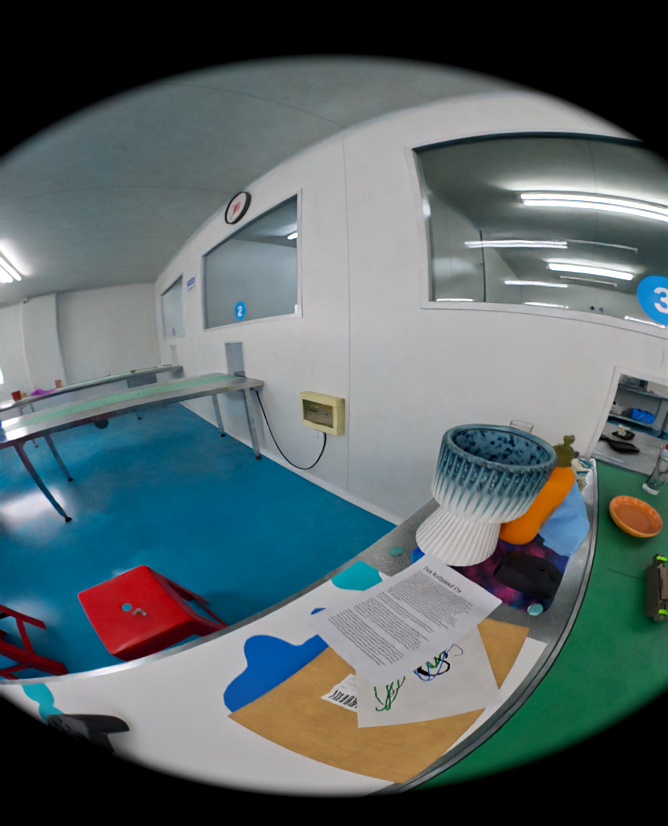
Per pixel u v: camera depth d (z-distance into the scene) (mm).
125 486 1568
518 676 100
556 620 169
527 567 249
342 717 84
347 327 1110
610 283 1966
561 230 1175
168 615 395
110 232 1238
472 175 760
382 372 1079
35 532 891
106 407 1238
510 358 699
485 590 254
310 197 865
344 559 1072
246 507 1454
